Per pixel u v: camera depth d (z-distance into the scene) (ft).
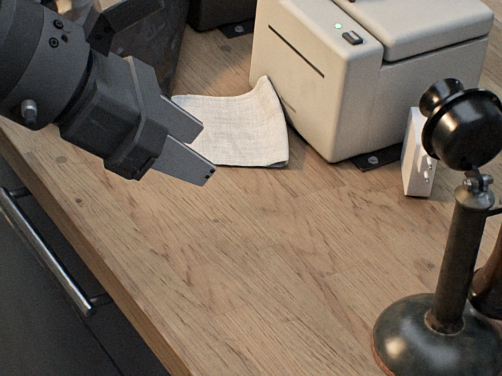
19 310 5.887
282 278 4.649
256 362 4.345
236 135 5.204
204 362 4.326
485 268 4.343
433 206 5.007
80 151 5.075
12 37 3.420
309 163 5.137
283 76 5.209
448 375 4.270
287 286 4.621
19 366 6.099
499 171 5.198
